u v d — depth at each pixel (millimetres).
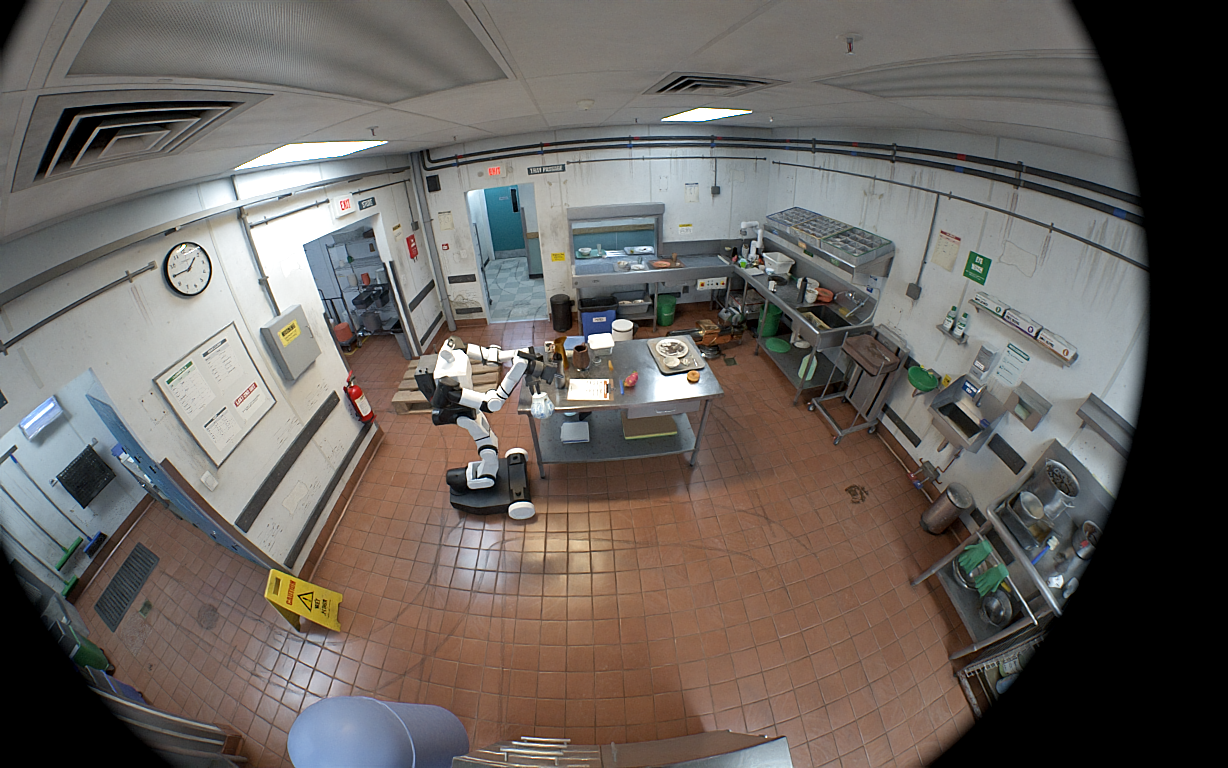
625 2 501
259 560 1288
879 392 2060
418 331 4129
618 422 2652
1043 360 604
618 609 1459
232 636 961
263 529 1356
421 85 966
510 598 1584
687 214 4162
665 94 1581
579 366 2333
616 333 3765
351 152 2306
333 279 4826
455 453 2785
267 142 1053
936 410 1268
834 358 2823
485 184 4121
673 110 2317
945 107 722
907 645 606
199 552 1451
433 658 1198
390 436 3000
